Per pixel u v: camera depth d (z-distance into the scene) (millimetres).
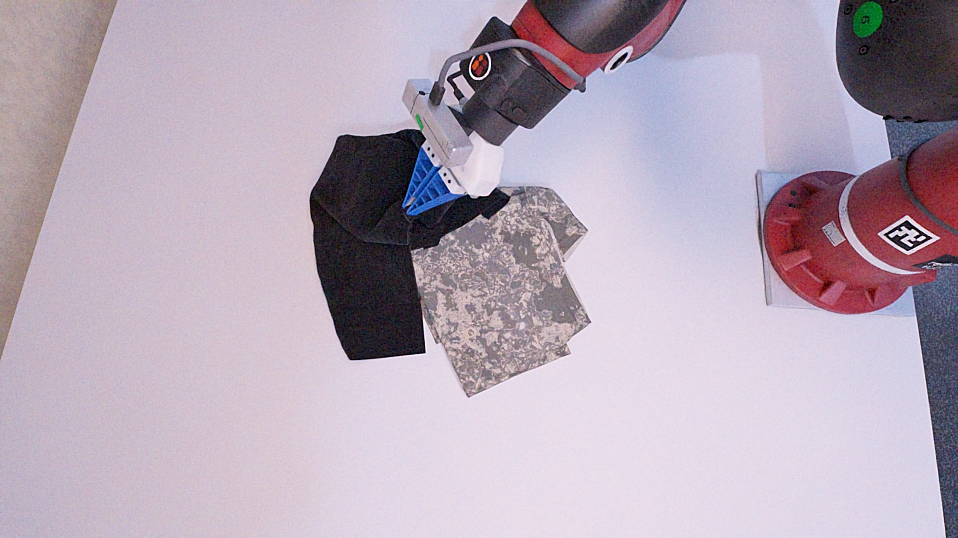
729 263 558
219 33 665
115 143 626
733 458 504
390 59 644
